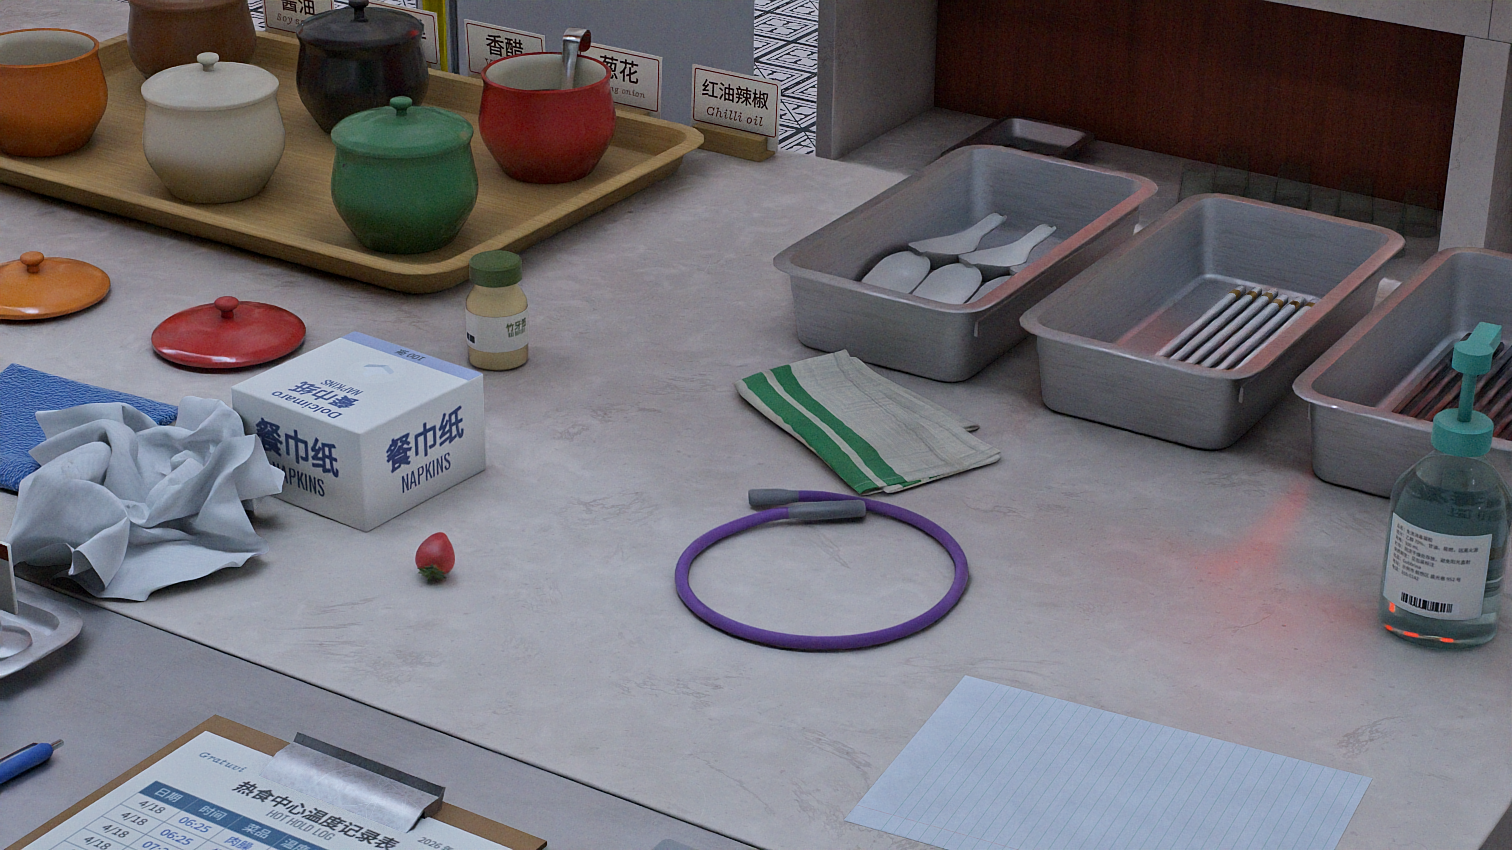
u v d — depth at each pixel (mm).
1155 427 1863
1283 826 1443
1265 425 1891
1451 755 1508
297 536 1727
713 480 1805
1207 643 1617
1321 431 1793
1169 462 1836
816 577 1686
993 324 1948
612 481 1802
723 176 2327
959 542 1729
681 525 1746
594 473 1812
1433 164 3945
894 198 2107
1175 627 1634
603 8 3681
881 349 1963
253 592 1661
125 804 1443
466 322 1957
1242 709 1550
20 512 1678
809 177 2327
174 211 2161
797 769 1488
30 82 2296
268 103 2228
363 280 2101
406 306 2065
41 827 1425
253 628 1621
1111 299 1992
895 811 1452
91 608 1641
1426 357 1988
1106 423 1885
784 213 2249
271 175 2270
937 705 1550
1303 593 1674
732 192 2292
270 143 2234
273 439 1755
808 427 1850
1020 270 2092
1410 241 3852
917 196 2137
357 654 1595
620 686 1566
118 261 2140
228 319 1983
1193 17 4066
